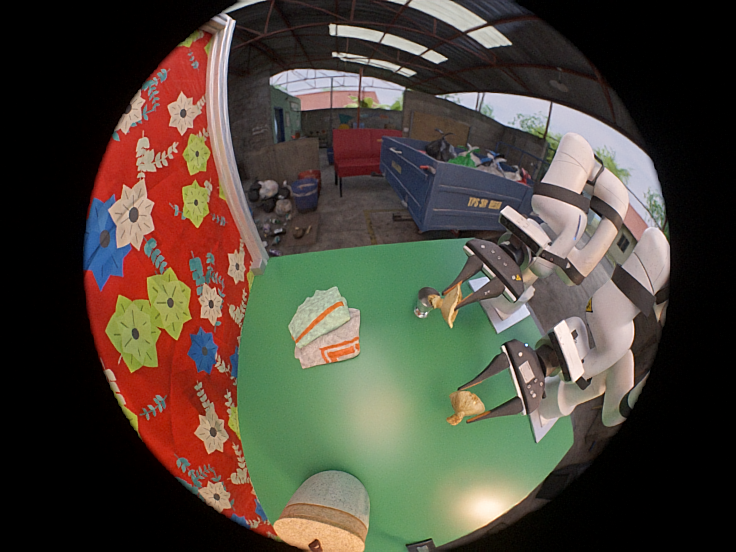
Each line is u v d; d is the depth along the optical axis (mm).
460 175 782
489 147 3061
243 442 140
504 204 963
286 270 488
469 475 119
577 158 102
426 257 567
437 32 963
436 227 1026
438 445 193
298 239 1898
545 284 1624
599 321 80
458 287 217
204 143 172
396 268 523
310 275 482
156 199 88
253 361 288
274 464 126
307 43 1727
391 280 490
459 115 2497
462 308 432
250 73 2390
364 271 507
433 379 302
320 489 74
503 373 293
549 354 135
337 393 275
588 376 68
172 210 132
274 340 335
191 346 149
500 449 149
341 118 3961
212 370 180
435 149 1521
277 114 5095
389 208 2525
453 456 168
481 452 159
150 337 64
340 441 201
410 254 572
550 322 1215
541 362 144
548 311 1321
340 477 117
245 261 412
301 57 2646
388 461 173
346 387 286
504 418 208
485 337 368
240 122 2548
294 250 1768
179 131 87
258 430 177
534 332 362
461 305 216
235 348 284
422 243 618
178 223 151
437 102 2295
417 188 980
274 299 413
